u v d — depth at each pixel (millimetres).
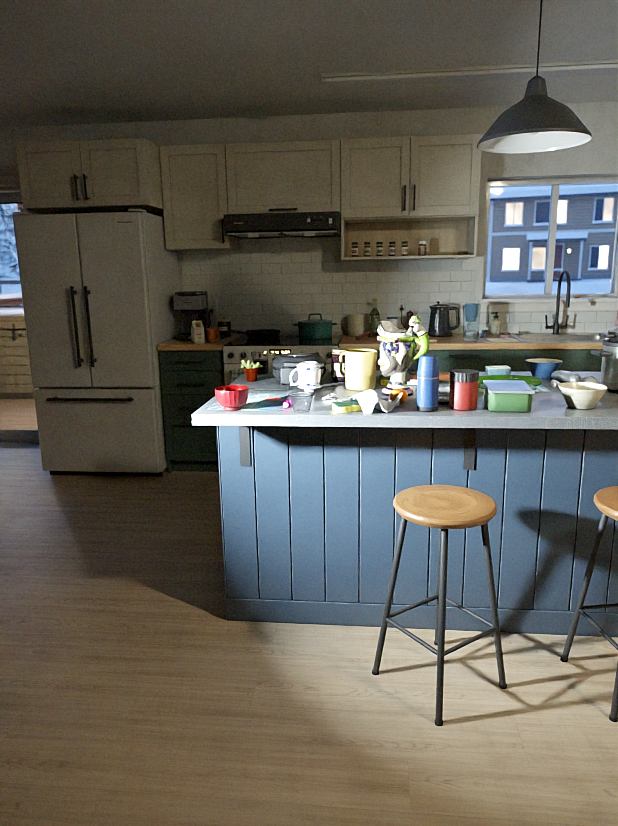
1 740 1886
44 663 2257
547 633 2381
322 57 3165
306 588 2449
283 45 2989
